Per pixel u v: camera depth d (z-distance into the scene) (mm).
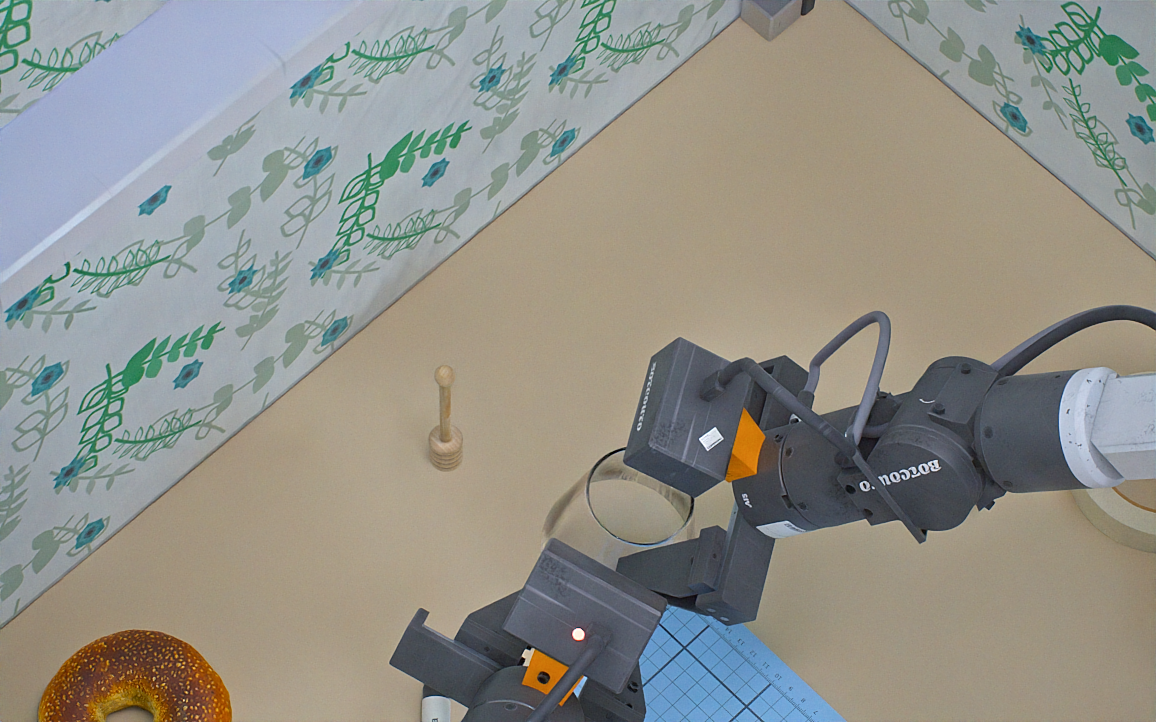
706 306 1943
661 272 1953
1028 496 1888
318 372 1915
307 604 1844
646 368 1922
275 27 850
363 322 1925
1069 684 1833
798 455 1639
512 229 1965
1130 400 1519
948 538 1874
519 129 1905
